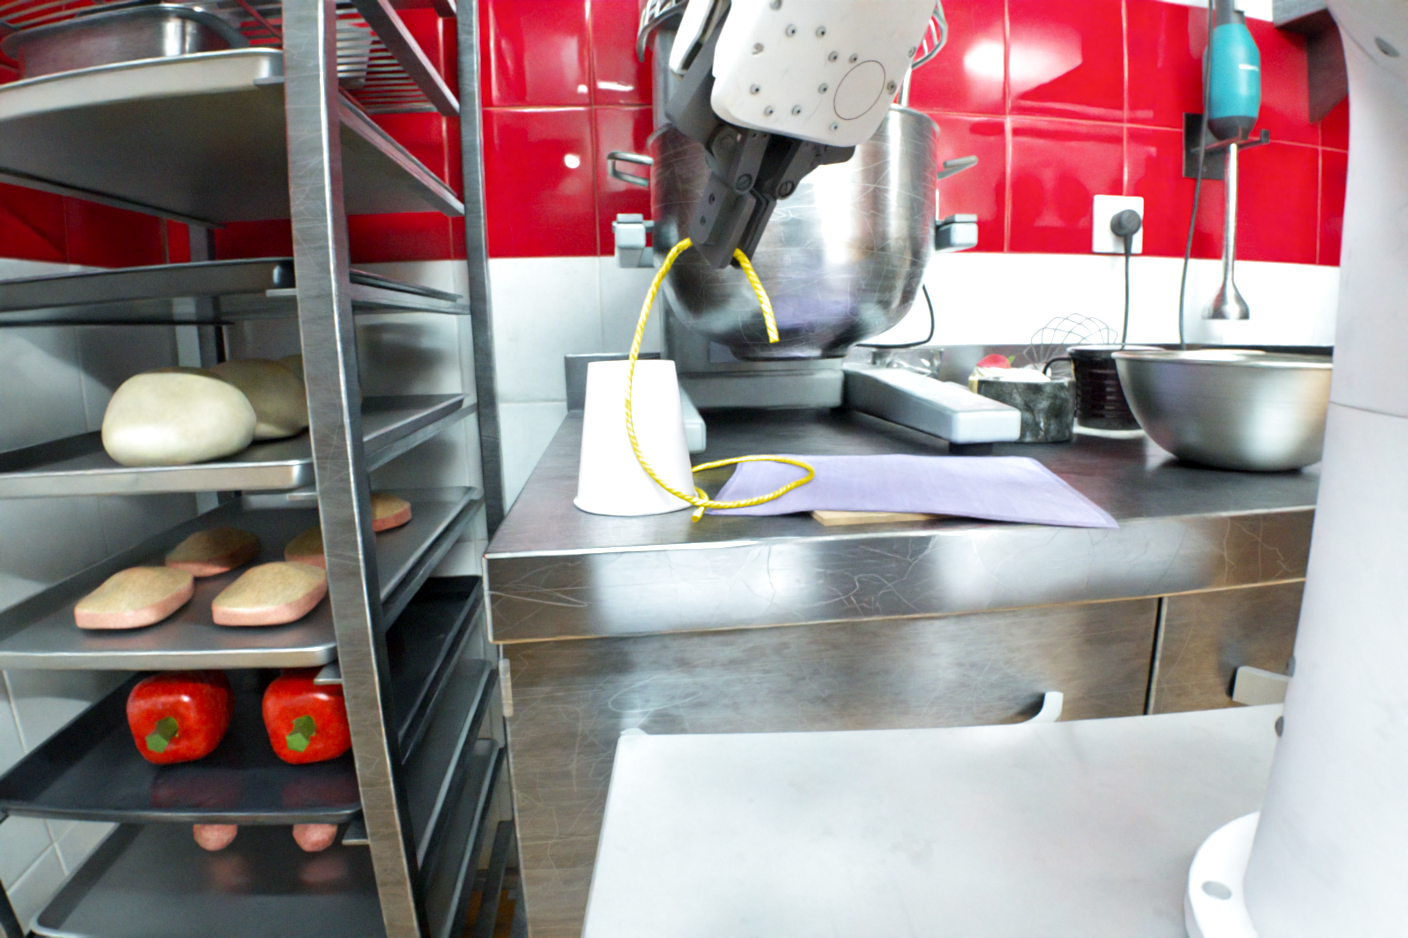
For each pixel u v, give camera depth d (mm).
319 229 411
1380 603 146
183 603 587
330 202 410
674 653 409
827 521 404
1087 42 1031
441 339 1017
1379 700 145
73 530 757
